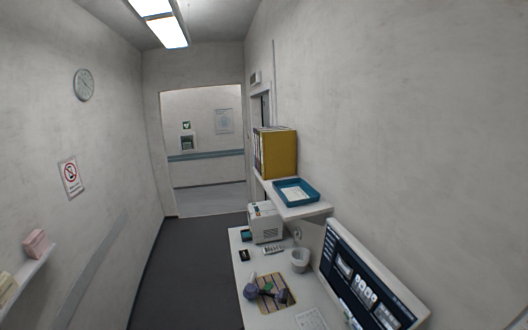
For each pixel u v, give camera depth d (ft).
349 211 2.223
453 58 0.693
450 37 0.651
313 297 2.689
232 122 14.270
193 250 7.751
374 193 1.759
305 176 3.531
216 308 4.864
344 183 2.312
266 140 3.509
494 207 0.507
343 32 1.806
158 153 9.225
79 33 2.738
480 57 0.484
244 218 10.468
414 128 1.194
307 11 2.444
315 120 2.913
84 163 3.663
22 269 0.917
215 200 12.707
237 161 15.252
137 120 7.647
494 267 0.401
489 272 0.427
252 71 7.337
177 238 8.536
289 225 4.735
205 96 13.302
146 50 7.580
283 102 4.259
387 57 1.309
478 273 0.514
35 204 1.737
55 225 2.204
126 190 6.088
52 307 1.236
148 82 8.110
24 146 1.558
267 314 2.431
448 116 0.857
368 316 1.363
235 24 6.582
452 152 0.859
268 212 4.202
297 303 2.607
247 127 10.046
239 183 15.555
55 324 1.050
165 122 13.050
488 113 0.535
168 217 10.276
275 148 3.599
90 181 3.873
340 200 2.425
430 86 0.959
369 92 1.661
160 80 8.258
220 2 4.664
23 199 1.433
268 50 4.839
